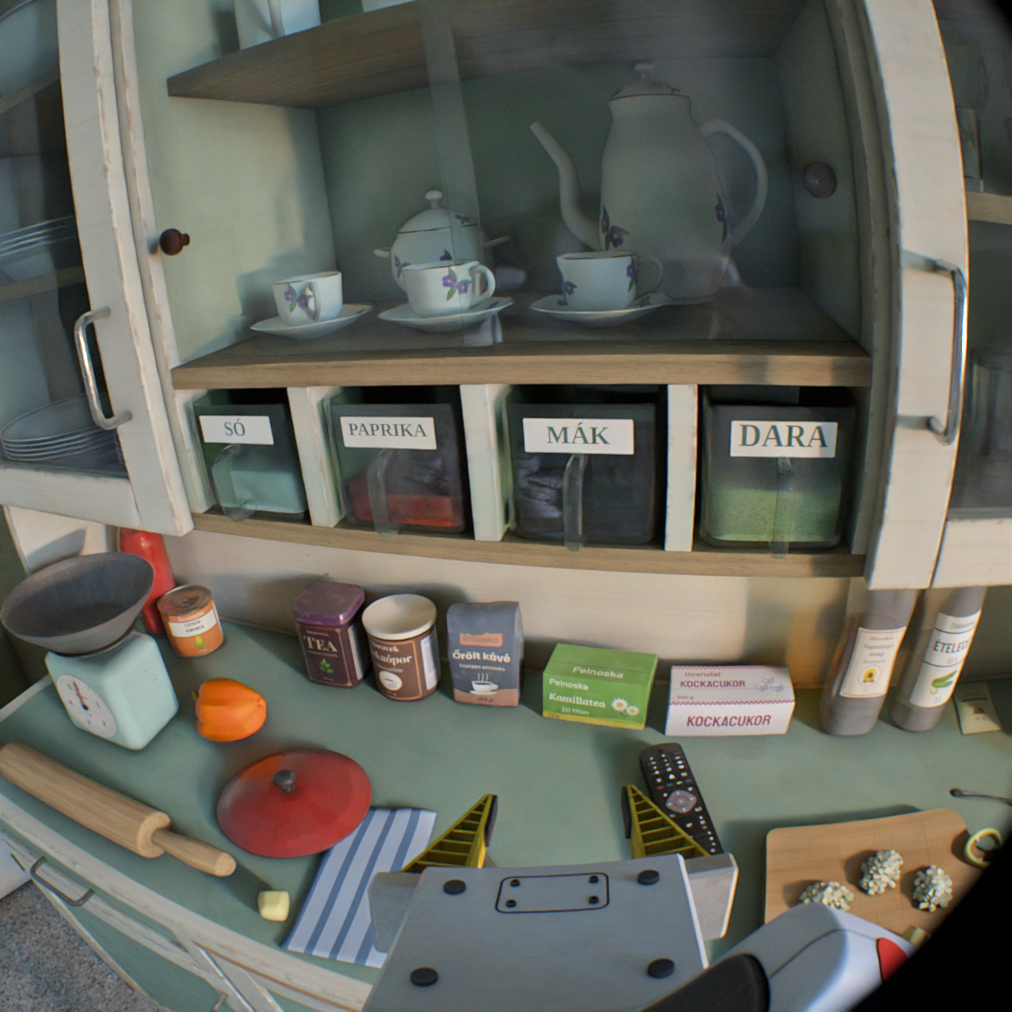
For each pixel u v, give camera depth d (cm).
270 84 54.8
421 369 44.4
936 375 27.9
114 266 50.4
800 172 48.2
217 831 61.8
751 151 47.6
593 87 59.1
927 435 29.0
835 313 40.9
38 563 89.7
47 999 94.3
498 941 12.0
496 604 74.9
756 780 55.7
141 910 51.8
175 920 49.7
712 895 14.5
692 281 50.9
